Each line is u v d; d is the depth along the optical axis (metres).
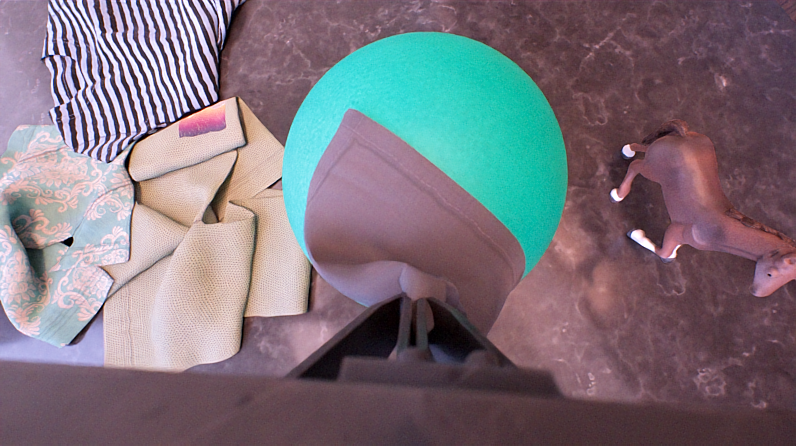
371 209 0.124
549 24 0.334
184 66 0.326
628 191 0.277
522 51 0.329
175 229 0.282
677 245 0.238
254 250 0.292
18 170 0.308
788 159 0.294
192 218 0.301
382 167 0.121
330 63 0.335
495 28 0.336
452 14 0.341
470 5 0.343
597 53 0.325
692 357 0.263
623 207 0.291
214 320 0.270
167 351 0.265
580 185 0.297
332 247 0.127
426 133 0.121
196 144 0.303
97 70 0.338
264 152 0.315
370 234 0.128
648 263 0.280
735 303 0.270
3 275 0.271
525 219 0.135
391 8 0.346
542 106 0.146
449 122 0.122
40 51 0.354
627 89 0.315
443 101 0.124
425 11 0.344
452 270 0.133
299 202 0.150
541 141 0.137
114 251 0.287
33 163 0.311
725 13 0.328
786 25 0.322
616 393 0.260
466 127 0.122
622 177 0.297
